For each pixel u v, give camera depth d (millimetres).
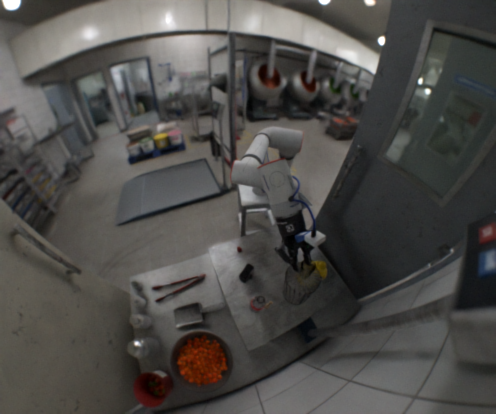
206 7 1768
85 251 1324
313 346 482
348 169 578
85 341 308
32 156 1275
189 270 734
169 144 2892
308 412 150
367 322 233
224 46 1065
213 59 1441
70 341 251
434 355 89
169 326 534
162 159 2739
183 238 1564
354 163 551
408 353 139
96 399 191
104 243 1434
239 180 494
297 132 713
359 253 679
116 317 548
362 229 639
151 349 407
